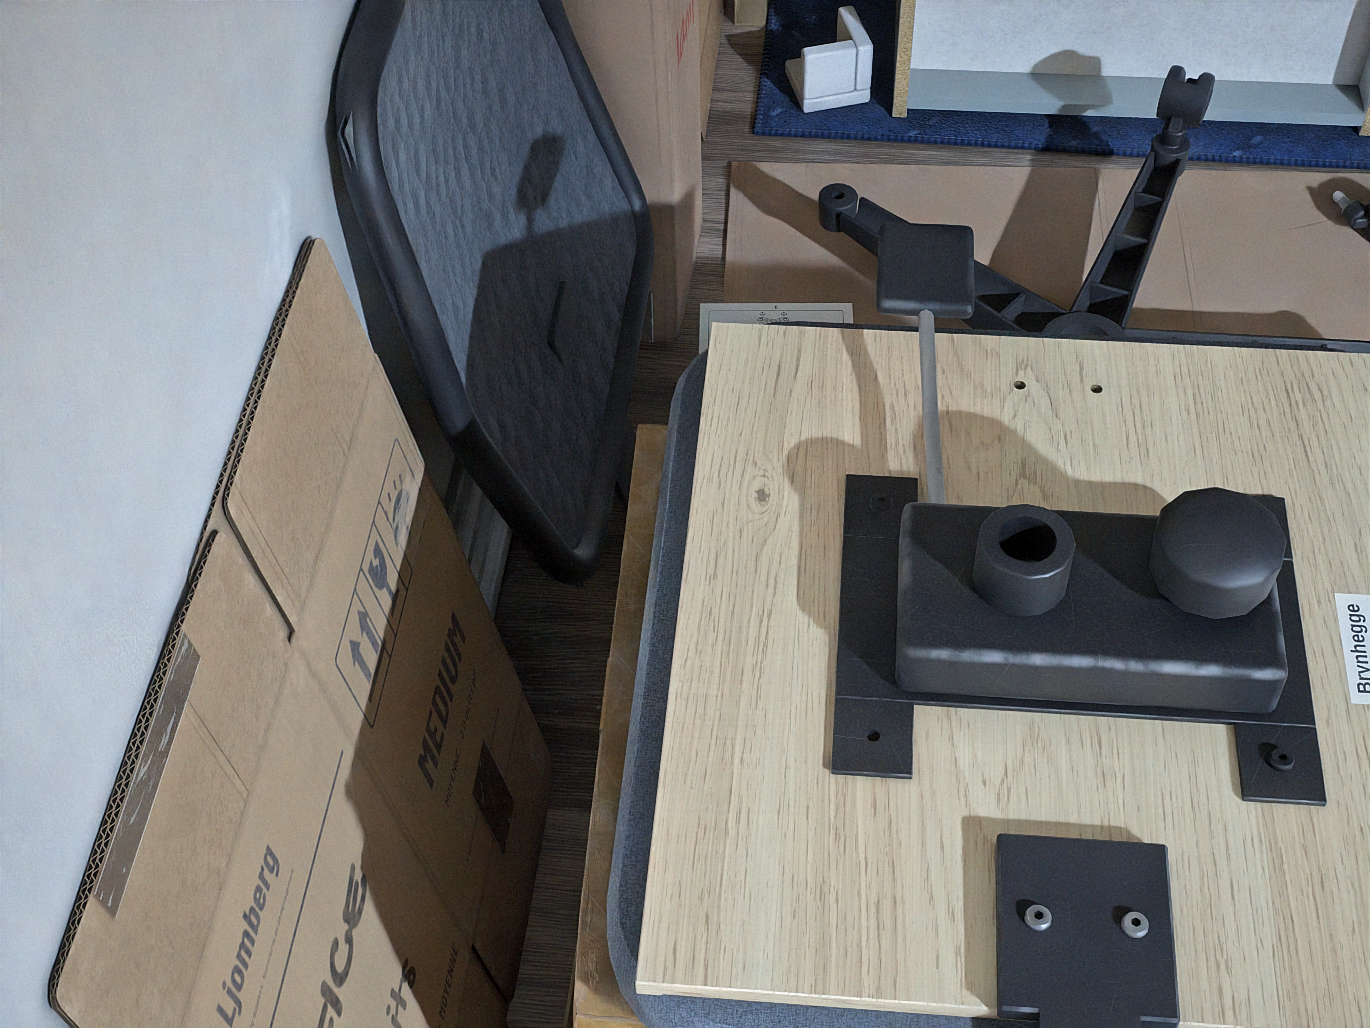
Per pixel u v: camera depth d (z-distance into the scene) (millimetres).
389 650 1187
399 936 1187
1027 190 1959
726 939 893
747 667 991
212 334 961
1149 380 1113
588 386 1509
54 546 788
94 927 835
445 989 1264
